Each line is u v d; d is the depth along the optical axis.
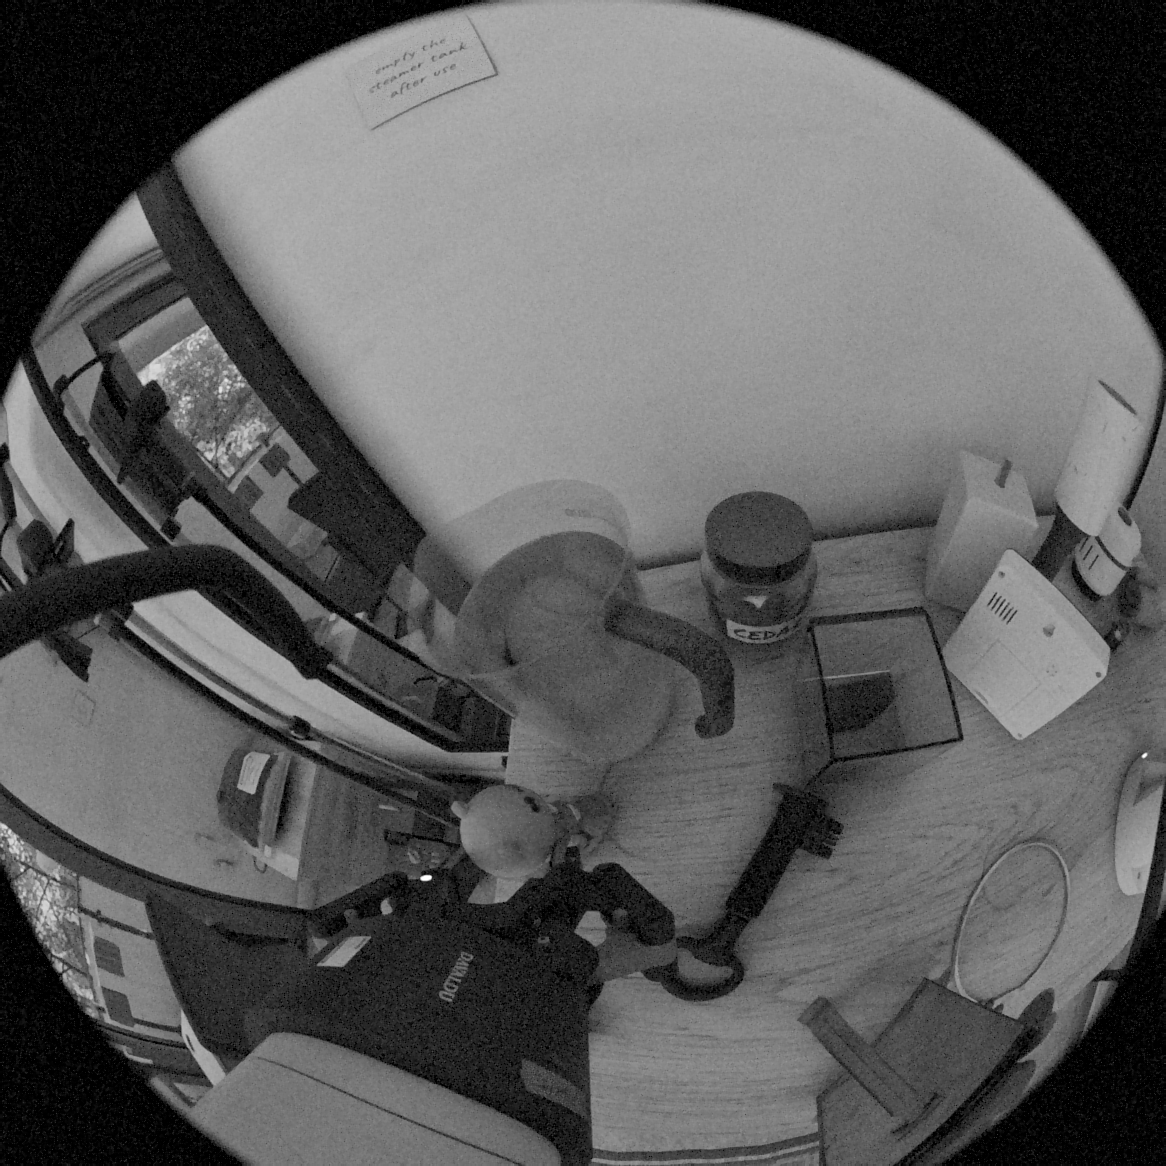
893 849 0.167
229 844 0.870
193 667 0.404
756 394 0.219
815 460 0.256
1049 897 0.082
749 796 0.222
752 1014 0.142
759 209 0.112
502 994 0.052
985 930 0.103
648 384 0.221
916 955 0.121
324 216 0.097
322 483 0.263
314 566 0.350
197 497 0.248
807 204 0.100
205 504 0.258
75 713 0.375
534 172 0.103
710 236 0.133
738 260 0.143
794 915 0.171
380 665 0.539
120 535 0.275
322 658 0.051
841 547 0.292
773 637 0.238
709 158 0.089
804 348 0.184
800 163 0.077
